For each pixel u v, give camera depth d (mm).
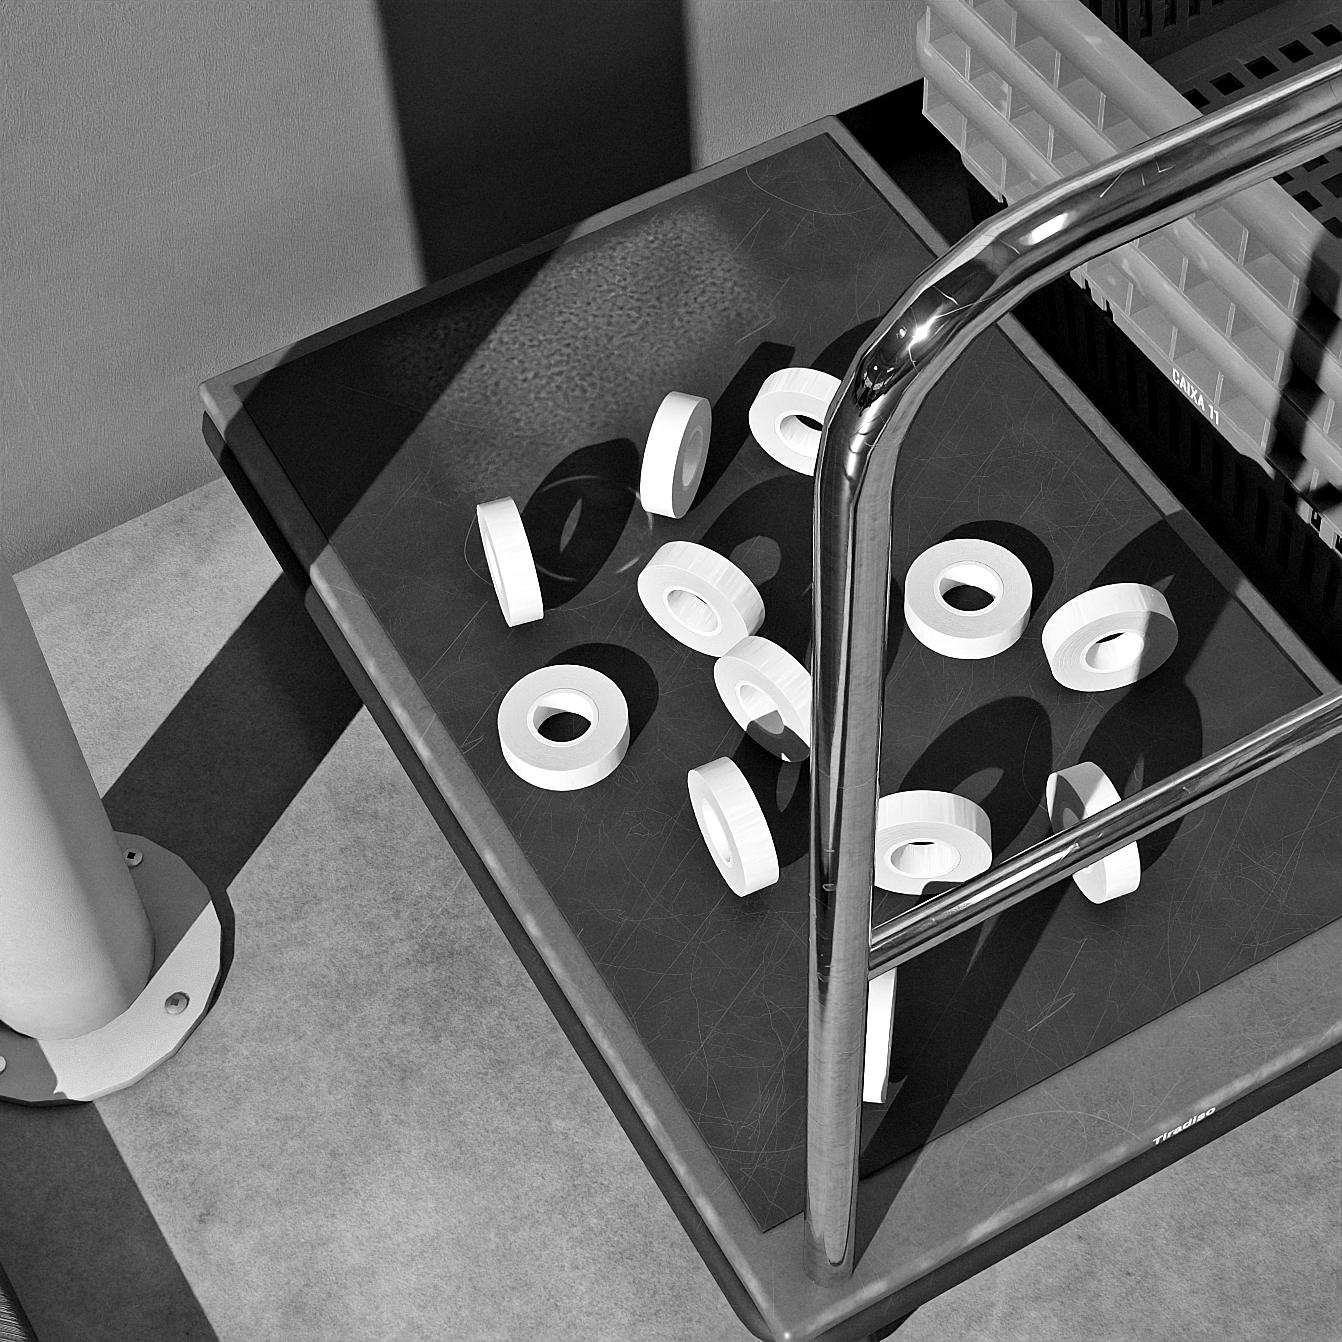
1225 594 1539
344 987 1605
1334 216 1770
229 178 1658
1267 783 1462
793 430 1594
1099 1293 1469
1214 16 1869
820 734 913
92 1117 1561
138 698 1738
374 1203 1521
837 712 895
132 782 1699
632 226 1736
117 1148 1549
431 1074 1568
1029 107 1695
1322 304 1508
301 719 1722
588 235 1733
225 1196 1528
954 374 1648
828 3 1836
